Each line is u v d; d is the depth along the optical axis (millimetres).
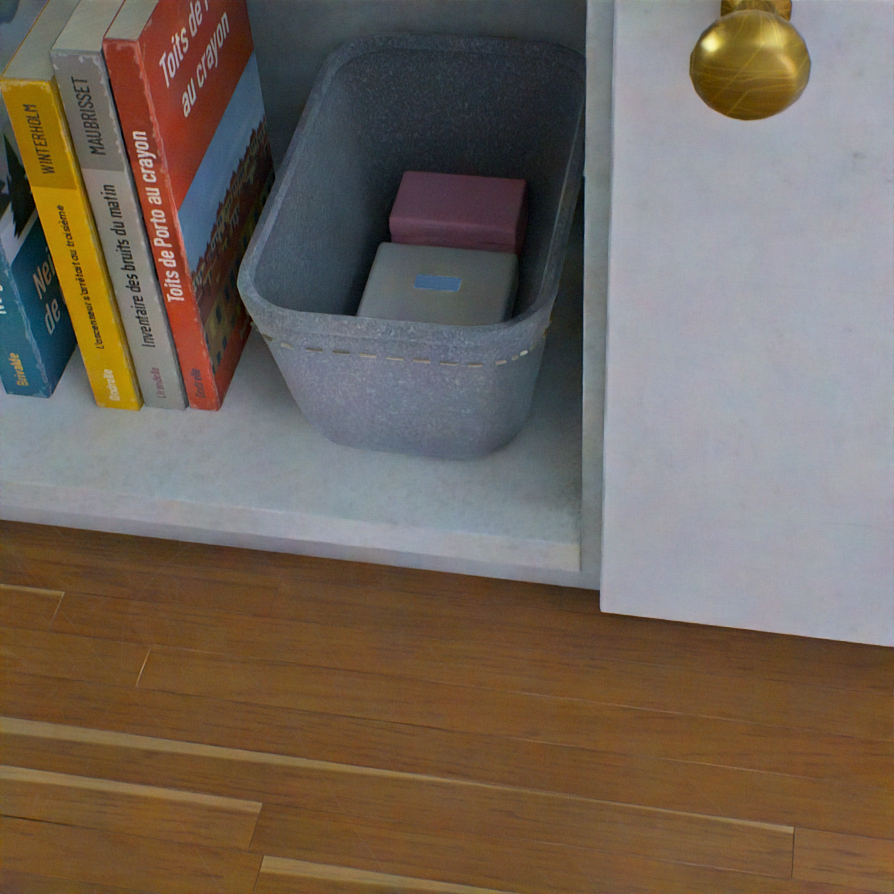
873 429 566
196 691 742
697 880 666
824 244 511
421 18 789
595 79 506
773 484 596
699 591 650
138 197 655
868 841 674
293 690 740
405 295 747
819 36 458
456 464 710
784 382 558
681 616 664
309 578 783
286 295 703
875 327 532
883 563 617
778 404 566
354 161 789
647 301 543
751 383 561
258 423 733
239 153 730
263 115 760
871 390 553
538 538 680
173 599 779
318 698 736
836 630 652
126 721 733
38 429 738
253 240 674
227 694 740
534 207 810
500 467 708
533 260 791
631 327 553
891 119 473
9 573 795
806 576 631
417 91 786
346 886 673
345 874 677
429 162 808
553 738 716
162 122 631
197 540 800
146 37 606
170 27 629
